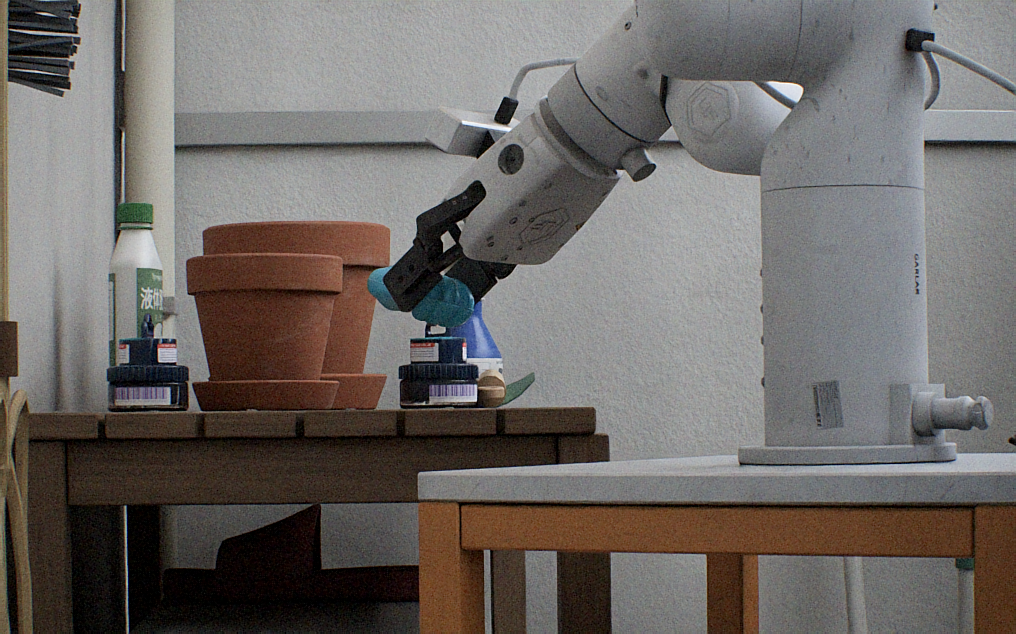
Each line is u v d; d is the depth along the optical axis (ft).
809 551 3.835
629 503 4.015
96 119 7.427
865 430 4.299
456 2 8.310
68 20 4.613
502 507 4.149
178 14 8.245
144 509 7.739
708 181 8.340
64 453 5.170
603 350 8.291
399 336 8.248
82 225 7.021
